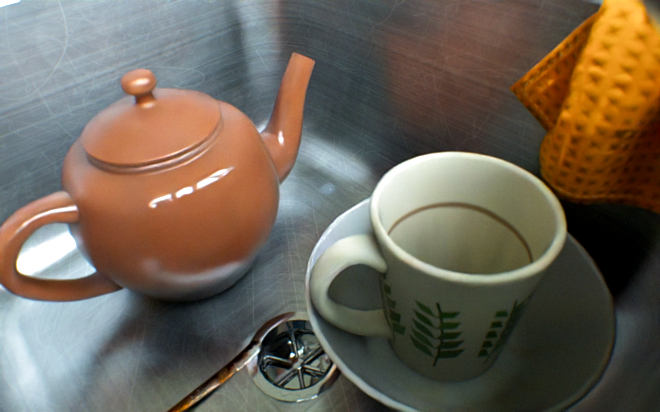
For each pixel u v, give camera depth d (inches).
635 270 10.35
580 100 8.27
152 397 10.89
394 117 14.24
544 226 8.74
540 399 8.72
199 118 10.76
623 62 7.81
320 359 12.11
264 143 12.32
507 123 11.46
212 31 14.99
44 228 13.93
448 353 9.22
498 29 10.62
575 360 9.13
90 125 10.98
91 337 12.18
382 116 14.61
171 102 10.87
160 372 11.35
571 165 8.92
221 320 12.34
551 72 10.06
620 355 10.01
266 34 15.95
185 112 10.71
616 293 10.83
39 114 12.71
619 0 7.82
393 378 10.31
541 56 10.16
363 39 13.84
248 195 11.00
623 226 10.35
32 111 12.57
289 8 15.35
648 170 8.98
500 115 11.51
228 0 14.91
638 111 8.00
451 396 9.98
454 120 12.61
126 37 13.36
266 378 11.14
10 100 12.13
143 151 10.06
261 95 17.12
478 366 9.73
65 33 12.33
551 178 9.48
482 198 10.08
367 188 15.45
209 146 10.73
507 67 10.84
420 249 11.13
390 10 12.65
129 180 10.12
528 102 10.72
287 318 12.26
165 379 11.20
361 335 10.99
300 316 12.28
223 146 10.87
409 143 14.23
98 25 12.76
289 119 13.76
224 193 10.47
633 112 8.03
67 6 12.11
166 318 12.48
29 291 10.56
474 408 9.43
